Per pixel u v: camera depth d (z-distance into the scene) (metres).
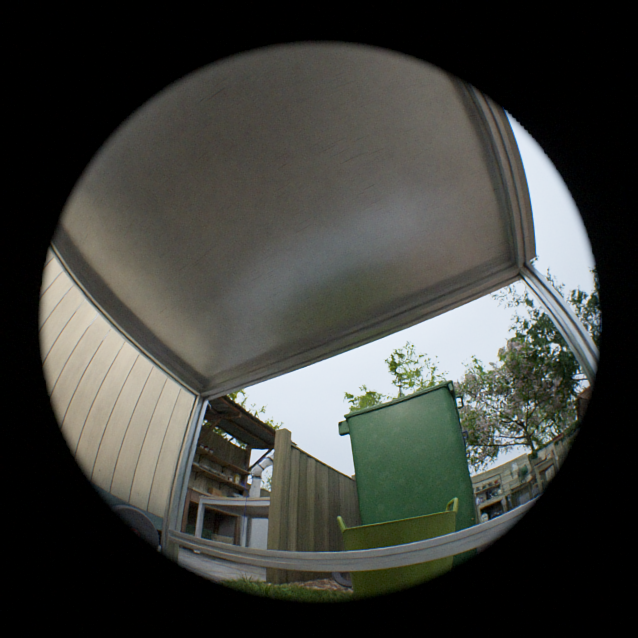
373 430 1.365
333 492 1.737
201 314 0.775
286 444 1.501
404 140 0.465
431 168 0.502
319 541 1.314
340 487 1.872
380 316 0.777
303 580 1.001
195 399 0.980
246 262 0.664
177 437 1.075
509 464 5.428
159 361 0.858
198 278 0.691
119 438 0.797
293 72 0.366
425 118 0.425
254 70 0.355
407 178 0.523
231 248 0.637
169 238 0.608
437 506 0.929
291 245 0.636
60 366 0.649
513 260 0.625
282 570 0.920
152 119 0.394
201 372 0.960
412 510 0.974
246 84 0.378
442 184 0.525
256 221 0.593
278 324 0.802
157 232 0.593
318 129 0.457
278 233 0.615
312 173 0.522
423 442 1.182
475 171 0.493
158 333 0.828
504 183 0.471
